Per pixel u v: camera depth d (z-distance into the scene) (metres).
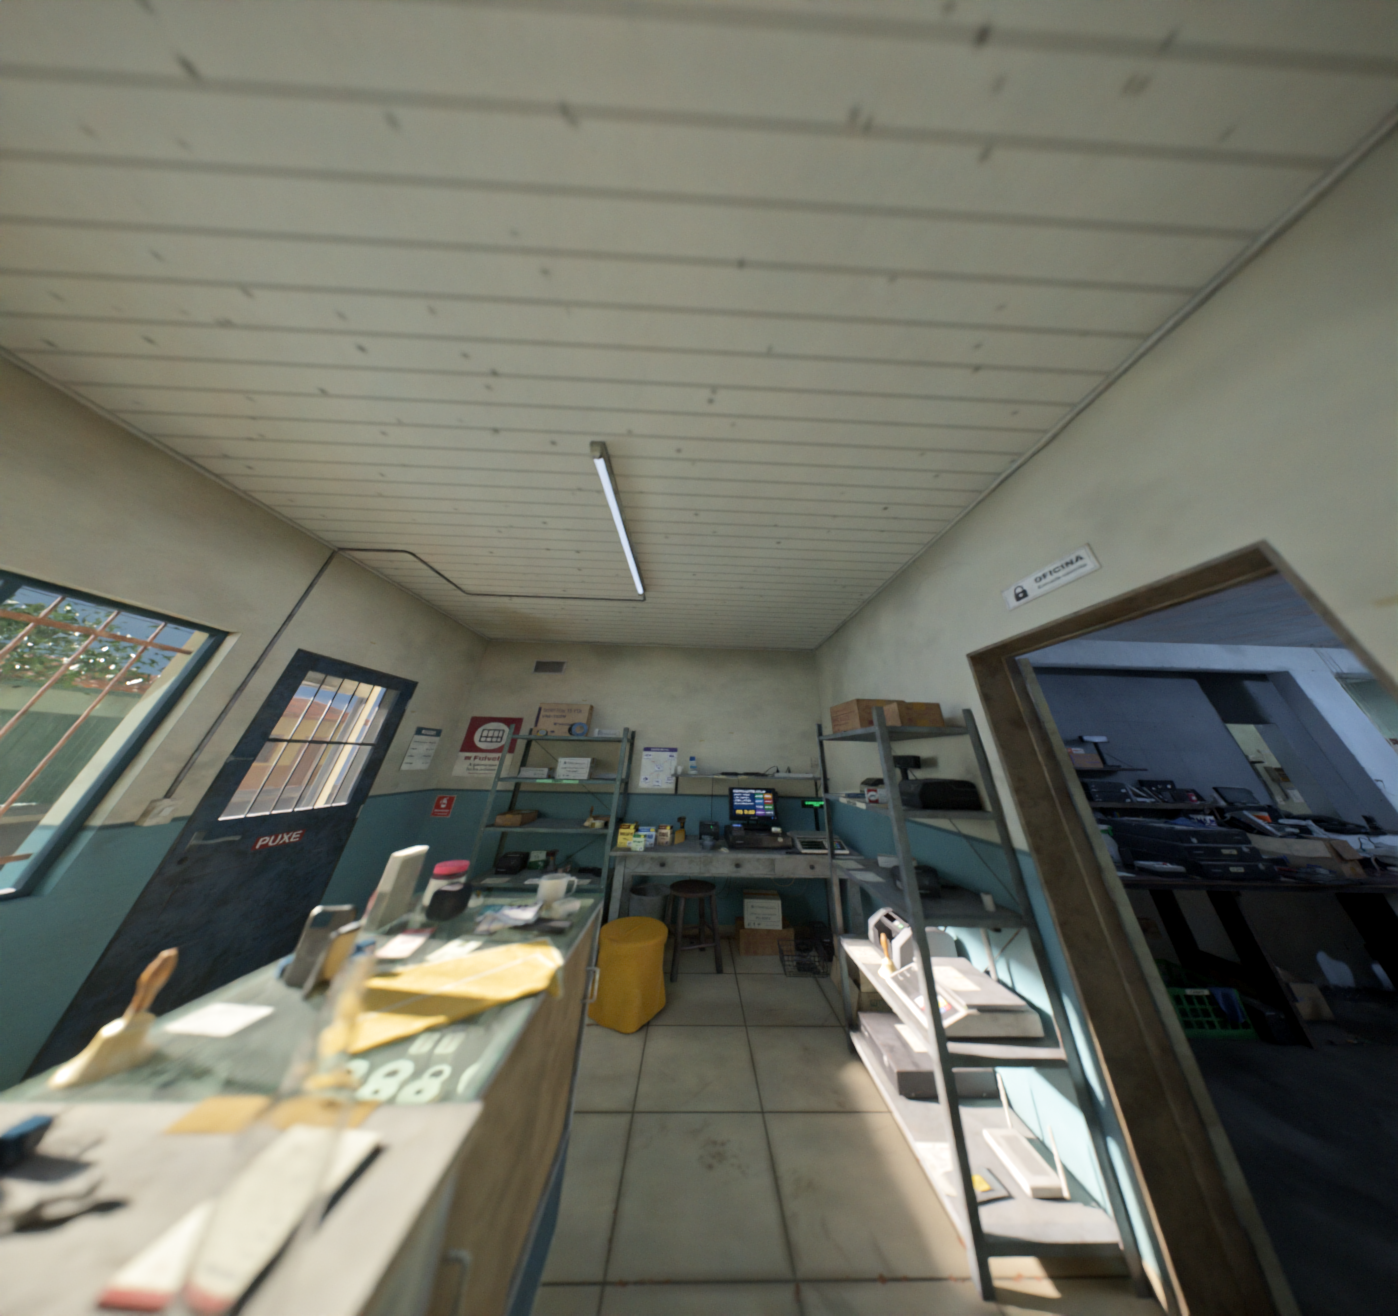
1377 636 0.623
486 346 1.023
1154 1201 0.877
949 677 1.679
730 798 2.798
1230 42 0.572
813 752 3.208
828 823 1.998
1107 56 0.585
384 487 1.578
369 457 1.419
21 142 0.695
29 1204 0.351
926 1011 1.094
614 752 3.143
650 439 1.308
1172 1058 0.996
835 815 2.906
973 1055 1.045
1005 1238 0.895
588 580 2.365
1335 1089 1.438
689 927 2.387
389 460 1.431
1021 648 1.449
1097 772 3.222
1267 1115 1.322
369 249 0.831
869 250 0.813
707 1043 1.593
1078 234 0.781
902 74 0.605
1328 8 0.544
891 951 1.524
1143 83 0.608
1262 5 0.544
